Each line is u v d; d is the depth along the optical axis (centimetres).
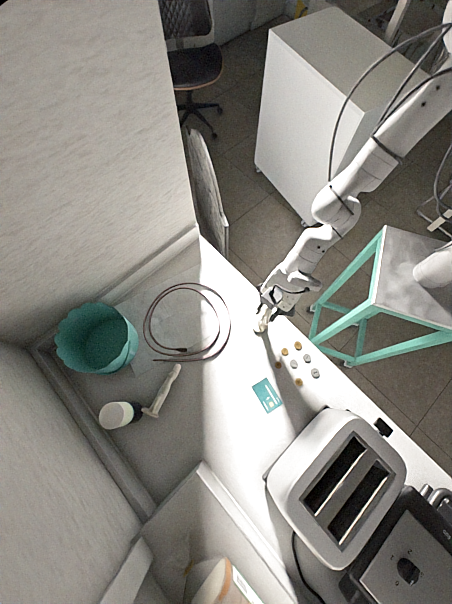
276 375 75.4
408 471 67.4
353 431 53.1
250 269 185.8
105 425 57.2
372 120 121.8
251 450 68.6
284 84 143.9
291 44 130.2
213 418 71.2
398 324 173.1
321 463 51.2
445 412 154.6
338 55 127.5
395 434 70.4
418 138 42.6
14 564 31.6
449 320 78.1
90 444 63.4
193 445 68.9
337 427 53.9
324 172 150.6
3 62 32.0
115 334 78.4
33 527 37.0
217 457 68.0
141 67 43.0
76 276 65.7
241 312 81.8
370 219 202.4
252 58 271.5
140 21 38.7
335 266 187.6
